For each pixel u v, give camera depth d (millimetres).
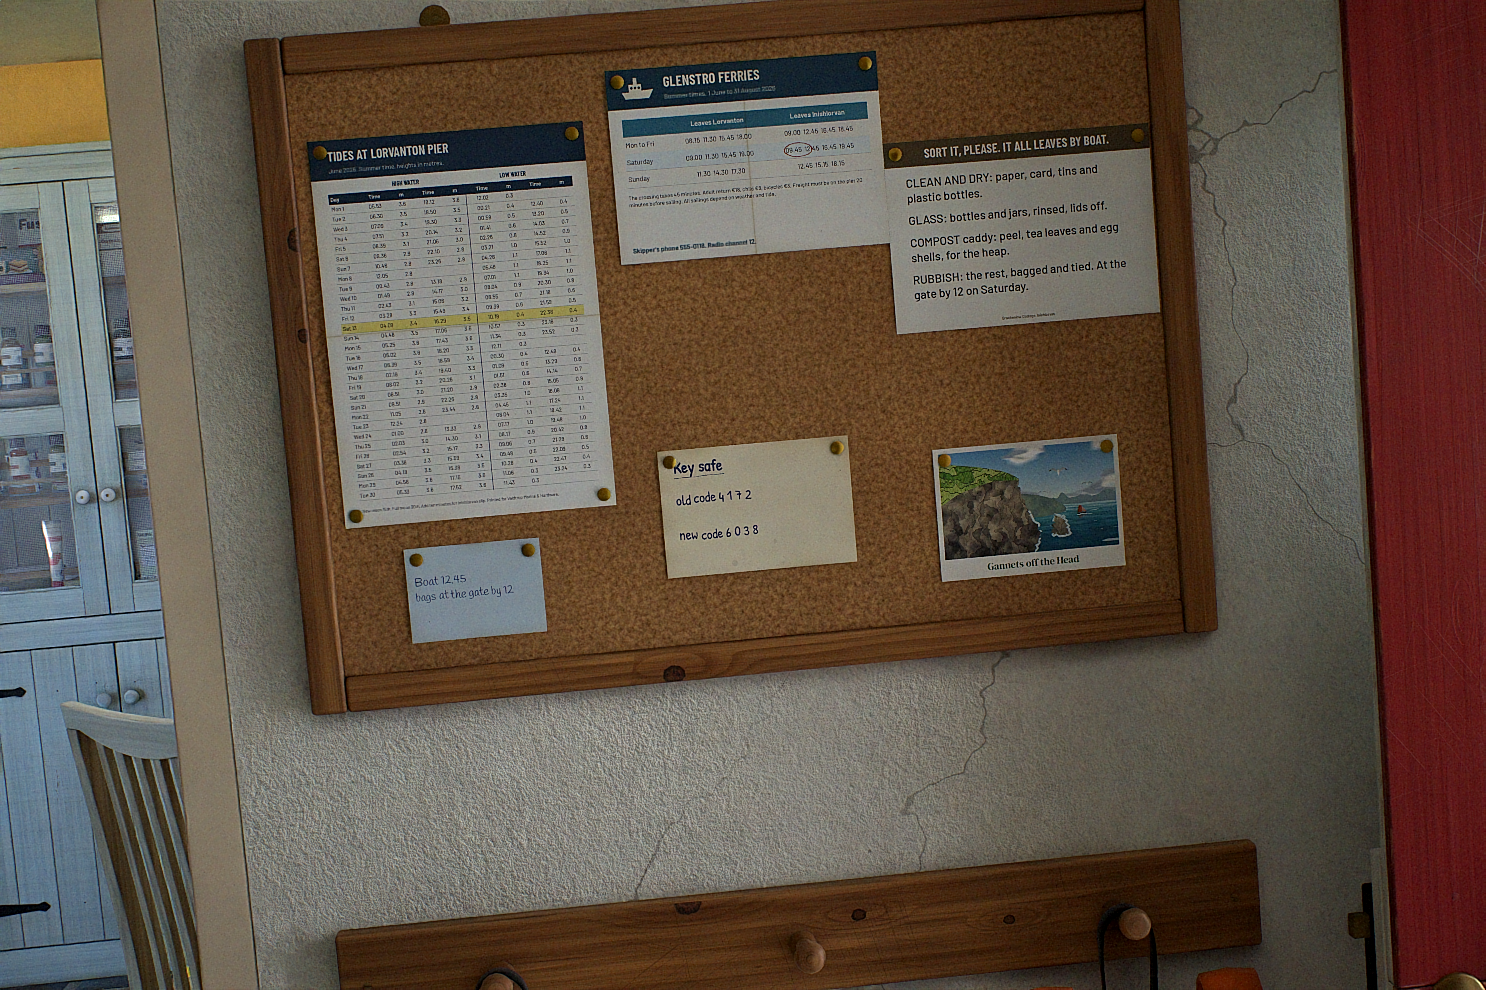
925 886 1659
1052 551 1650
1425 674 1513
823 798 1668
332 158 1585
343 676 1614
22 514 5075
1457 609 1511
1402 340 1491
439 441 1609
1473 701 1518
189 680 1624
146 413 1604
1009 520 1646
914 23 1601
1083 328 1638
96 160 5003
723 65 1599
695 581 1633
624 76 1595
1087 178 1627
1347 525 1679
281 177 1577
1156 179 1627
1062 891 1668
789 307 1621
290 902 1644
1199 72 1640
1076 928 1671
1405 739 1516
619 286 1610
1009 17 1607
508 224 1599
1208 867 1674
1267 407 1666
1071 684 1674
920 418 1635
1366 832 1702
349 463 1606
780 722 1660
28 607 5084
